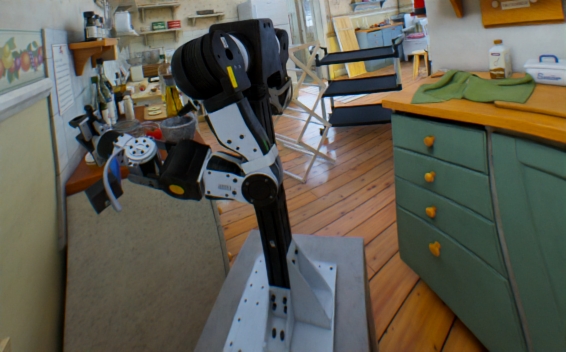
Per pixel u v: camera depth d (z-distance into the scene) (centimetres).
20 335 41.7
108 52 119.0
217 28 56.5
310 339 47.9
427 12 125.4
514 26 88.1
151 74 282.8
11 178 40.0
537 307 56.3
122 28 192.9
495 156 61.1
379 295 87.7
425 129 82.6
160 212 65.4
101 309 56.2
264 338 48.1
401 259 90.6
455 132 72.4
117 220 59.8
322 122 198.8
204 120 349.7
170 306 62.8
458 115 69.6
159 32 383.1
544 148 52.0
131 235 60.8
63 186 55.2
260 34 54.7
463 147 69.6
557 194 51.3
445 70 97.9
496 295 63.1
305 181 180.8
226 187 36.9
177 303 63.6
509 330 61.7
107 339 56.3
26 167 43.9
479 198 64.7
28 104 45.2
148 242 62.4
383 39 547.6
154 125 101.0
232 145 39.2
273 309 51.1
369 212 133.3
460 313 72.0
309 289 50.4
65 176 56.9
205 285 67.6
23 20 48.5
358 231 119.8
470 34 105.6
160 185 36.9
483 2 97.7
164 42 384.0
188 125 77.5
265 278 60.5
